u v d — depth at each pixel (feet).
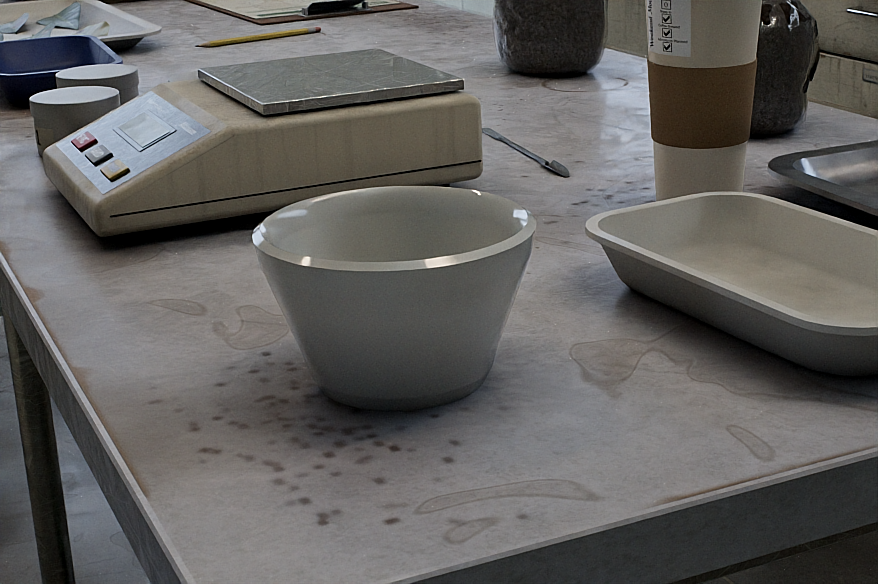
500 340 2.463
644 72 4.725
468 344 2.159
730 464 1.981
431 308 2.076
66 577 4.175
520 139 3.882
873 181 3.293
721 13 2.952
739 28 2.978
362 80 3.344
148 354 2.463
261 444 2.100
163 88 3.533
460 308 2.100
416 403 2.188
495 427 2.126
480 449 2.057
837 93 8.863
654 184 3.390
